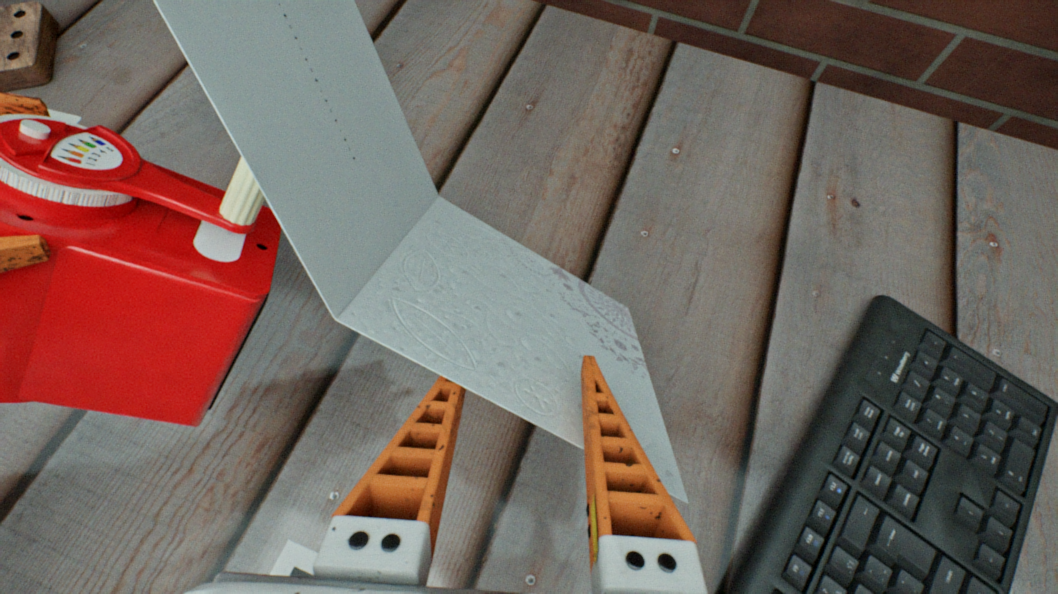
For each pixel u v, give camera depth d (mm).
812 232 441
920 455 344
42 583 307
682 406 370
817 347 394
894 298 415
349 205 182
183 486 334
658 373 380
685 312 403
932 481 339
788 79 523
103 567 312
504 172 457
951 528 328
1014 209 460
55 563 312
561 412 178
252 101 144
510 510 335
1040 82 590
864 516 325
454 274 219
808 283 419
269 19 167
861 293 416
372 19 539
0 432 344
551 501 338
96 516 324
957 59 601
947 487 339
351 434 352
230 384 364
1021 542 329
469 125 479
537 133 478
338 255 164
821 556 315
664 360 385
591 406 164
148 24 522
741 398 374
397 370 373
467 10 551
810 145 485
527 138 475
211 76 130
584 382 179
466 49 524
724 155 475
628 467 143
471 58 519
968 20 564
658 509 134
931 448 347
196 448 344
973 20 563
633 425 198
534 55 524
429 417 161
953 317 410
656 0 671
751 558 315
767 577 307
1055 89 590
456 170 456
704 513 339
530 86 505
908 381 365
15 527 320
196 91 485
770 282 418
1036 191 471
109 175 203
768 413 370
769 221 444
